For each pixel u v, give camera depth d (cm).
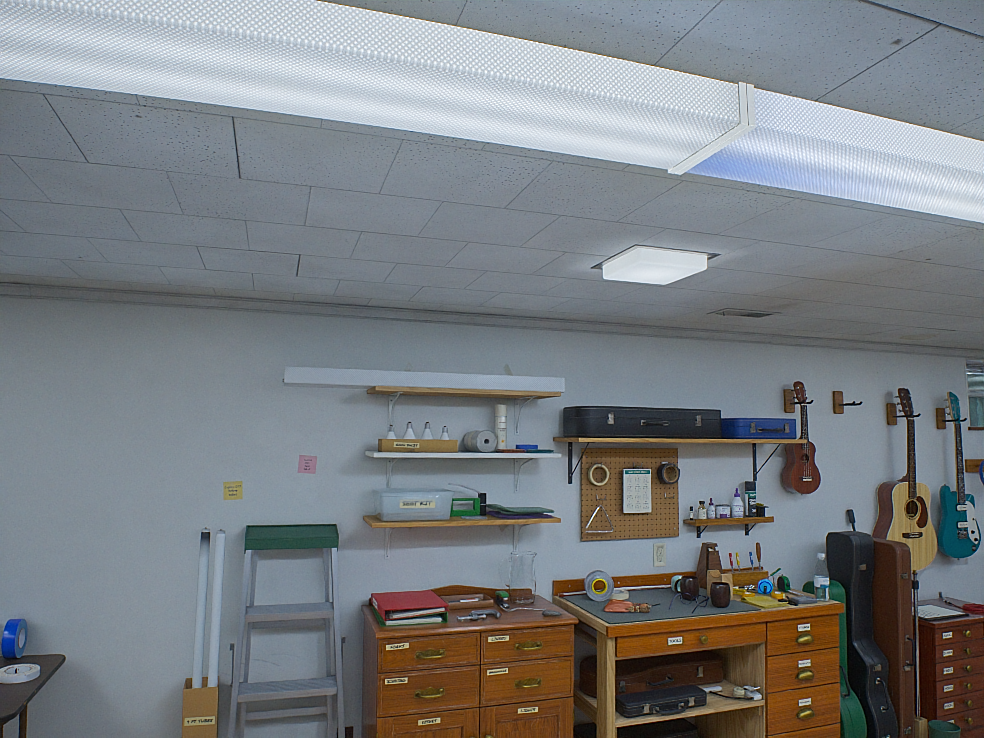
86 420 264.5
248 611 263.0
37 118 120.1
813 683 291.2
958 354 410.9
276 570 280.2
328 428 292.9
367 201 164.9
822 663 293.7
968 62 97.8
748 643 285.4
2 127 123.5
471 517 285.9
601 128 108.6
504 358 320.8
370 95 98.8
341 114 104.8
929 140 118.5
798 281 241.6
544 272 234.6
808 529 363.6
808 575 360.6
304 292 272.3
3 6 76.4
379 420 299.9
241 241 200.1
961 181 126.3
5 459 254.2
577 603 297.5
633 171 144.0
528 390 297.2
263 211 172.8
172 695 263.1
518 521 286.2
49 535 256.1
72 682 252.9
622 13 89.4
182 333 278.9
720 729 311.4
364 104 101.5
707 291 260.8
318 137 129.1
